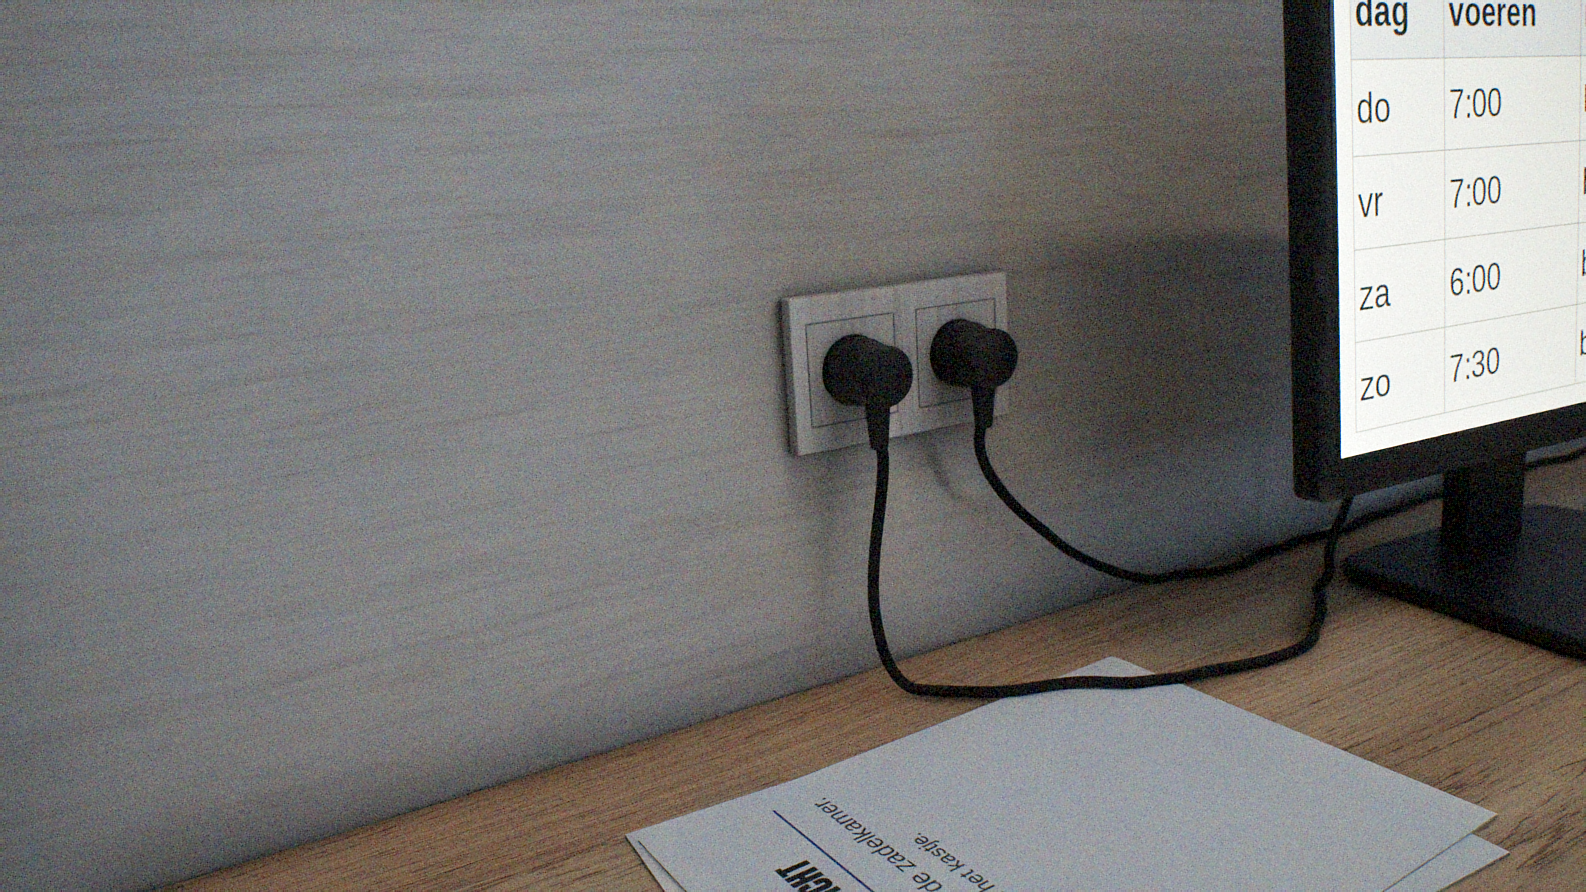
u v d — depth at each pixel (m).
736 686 0.633
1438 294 0.580
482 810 0.545
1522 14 0.583
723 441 0.602
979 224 0.658
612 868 0.492
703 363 0.589
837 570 0.653
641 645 0.600
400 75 0.493
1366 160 0.547
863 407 0.630
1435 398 0.589
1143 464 0.759
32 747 0.469
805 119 0.592
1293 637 0.672
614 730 0.601
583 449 0.565
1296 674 0.626
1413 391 0.581
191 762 0.501
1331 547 0.769
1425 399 0.585
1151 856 0.470
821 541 0.644
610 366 0.564
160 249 0.461
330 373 0.501
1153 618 0.714
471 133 0.512
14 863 0.473
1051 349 0.702
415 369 0.519
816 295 0.604
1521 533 0.781
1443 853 0.459
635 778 0.566
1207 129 0.734
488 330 0.532
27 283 0.440
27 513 0.454
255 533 0.498
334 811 0.536
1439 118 0.565
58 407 0.453
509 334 0.537
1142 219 0.720
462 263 0.520
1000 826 0.499
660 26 0.546
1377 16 0.539
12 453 0.448
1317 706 0.589
